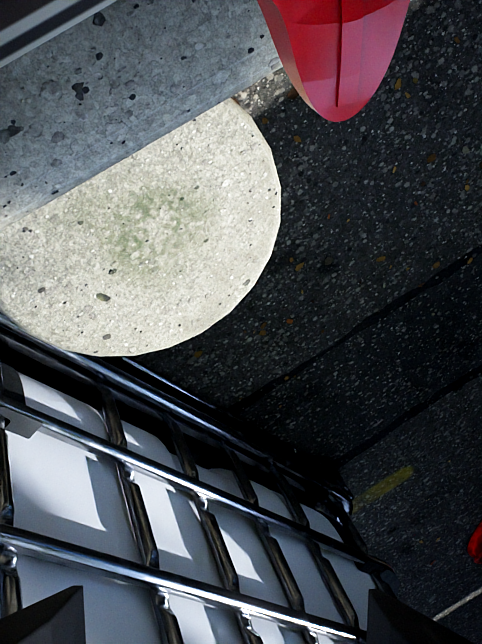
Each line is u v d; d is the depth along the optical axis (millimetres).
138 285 671
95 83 255
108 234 627
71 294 651
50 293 642
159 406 1219
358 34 117
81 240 621
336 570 1298
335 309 1395
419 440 1775
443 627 83
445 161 1271
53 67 247
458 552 2225
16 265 613
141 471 990
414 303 1466
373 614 95
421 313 1492
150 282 674
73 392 1161
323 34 115
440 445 1822
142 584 792
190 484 1049
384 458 1767
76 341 684
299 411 1541
